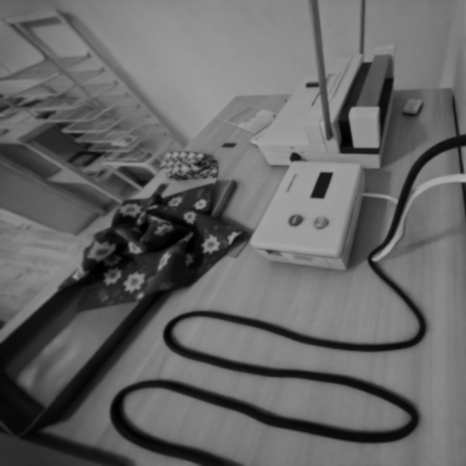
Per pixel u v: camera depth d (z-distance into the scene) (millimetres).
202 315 300
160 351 285
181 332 296
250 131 580
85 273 327
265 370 253
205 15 871
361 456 208
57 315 329
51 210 1583
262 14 836
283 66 981
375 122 348
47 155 1181
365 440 209
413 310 272
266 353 269
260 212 407
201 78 1098
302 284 315
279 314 294
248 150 531
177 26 921
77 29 981
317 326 280
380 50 499
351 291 301
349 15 793
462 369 237
